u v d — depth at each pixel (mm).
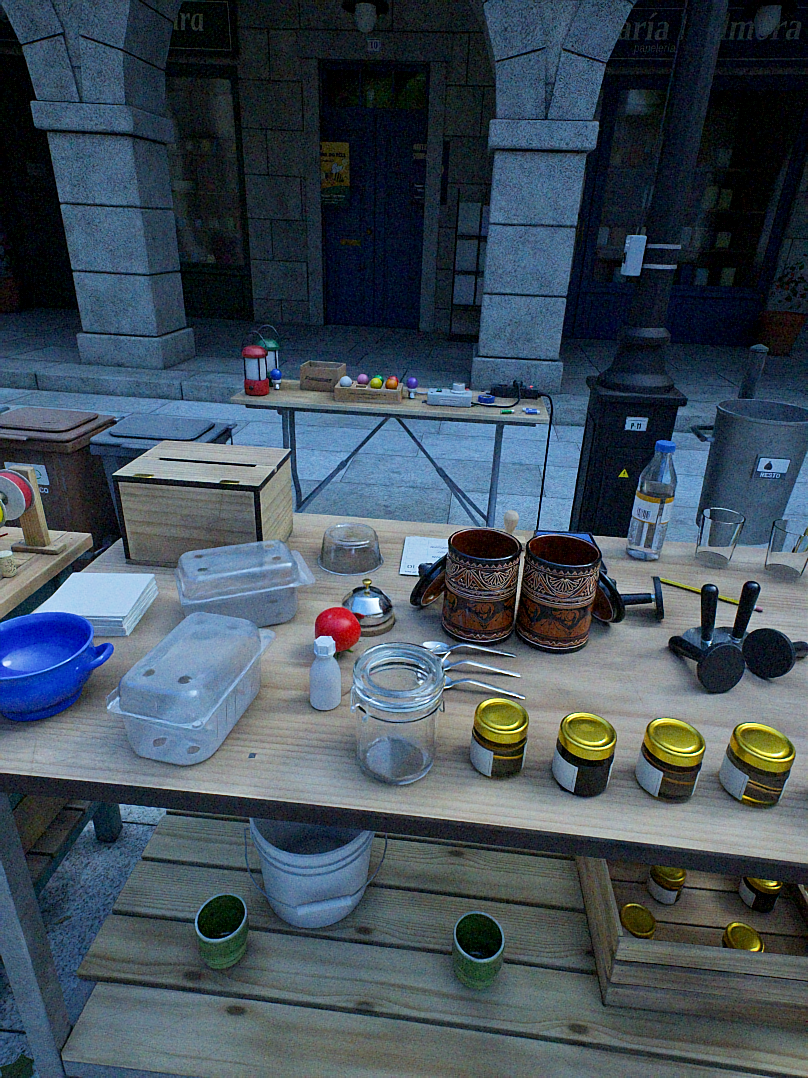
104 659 769
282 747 744
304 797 681
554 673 887
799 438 2169
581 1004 1077
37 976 922
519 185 4611
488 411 2347
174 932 1157
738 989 1030
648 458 2353
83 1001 1073
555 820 667
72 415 2677
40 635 837
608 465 2379
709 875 1289
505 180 4607
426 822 664
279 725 776
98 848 1600
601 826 663
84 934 1413
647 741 691
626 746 767
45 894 1492
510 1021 1050
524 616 935
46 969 942
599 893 1147
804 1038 1051
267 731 766
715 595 899
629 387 2267
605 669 900
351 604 949
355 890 1177
